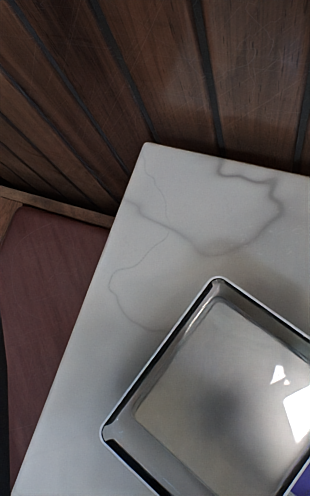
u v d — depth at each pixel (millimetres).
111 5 246
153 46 268
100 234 655
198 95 304
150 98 331
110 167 521
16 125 491
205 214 332
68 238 664
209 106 315
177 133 372
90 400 315
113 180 568
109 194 645
